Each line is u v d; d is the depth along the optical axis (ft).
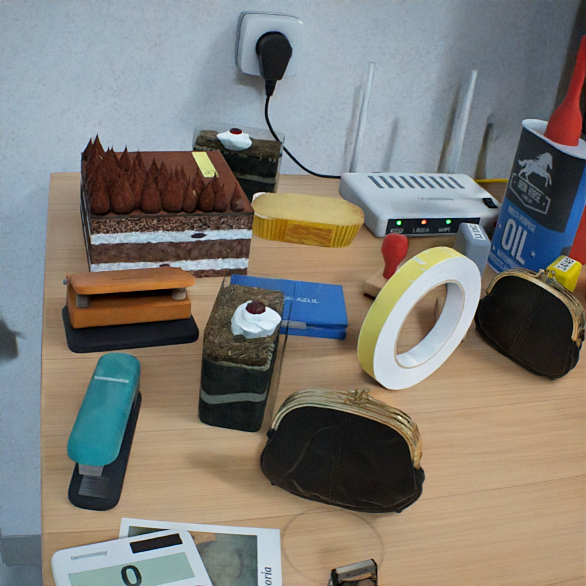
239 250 2.383
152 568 1.382
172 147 3.064
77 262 2.371
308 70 3.033
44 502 1.529
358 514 1.637
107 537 1.480
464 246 2.462
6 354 3.376
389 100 3.197
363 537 1.581
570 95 2.334
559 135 2.371
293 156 3.092
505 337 2.199
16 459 3.720
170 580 1.365
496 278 2.204
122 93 2.885
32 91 2.780
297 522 1.594
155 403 1.858
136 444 1.726
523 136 2.494
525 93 3.341
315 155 3.251
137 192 2.206
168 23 2.782
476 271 1.990
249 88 3.012
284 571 1.475
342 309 2.245
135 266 2.298
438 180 3.088
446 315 2.082
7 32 2.630
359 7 2.938
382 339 1.849
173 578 1.370
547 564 1.565
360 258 2.650
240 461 1.730
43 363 1.923
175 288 2.076
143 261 2.298
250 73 2.845
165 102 2.952
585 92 3.417
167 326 2.099
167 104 2.959
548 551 1.599
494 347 2.261
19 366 3.429
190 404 1.875
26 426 3.624
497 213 2.897
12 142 2.865
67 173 2.933
